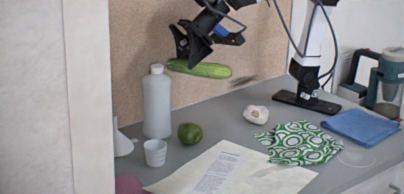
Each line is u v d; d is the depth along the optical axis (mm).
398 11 2540
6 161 1000
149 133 1772
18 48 950
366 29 2446
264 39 2089
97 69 1047
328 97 2050
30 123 1005
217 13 1749
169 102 1755
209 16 1741
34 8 945
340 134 1827
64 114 1039
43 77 993
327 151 1730
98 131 1090
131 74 1797
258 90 2084
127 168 1640
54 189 1076
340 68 2403
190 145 1753
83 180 1104
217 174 1620
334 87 2419
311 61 1910
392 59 2208
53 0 960
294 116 1925
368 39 2476
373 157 1722
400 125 1891
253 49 2072
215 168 1645
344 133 1816
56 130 1039
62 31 987
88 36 1016
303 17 2196
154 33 1800
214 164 1663
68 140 1061
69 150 1069
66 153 1067
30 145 1018
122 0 1697
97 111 1075
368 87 2345
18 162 1015
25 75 972
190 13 1858
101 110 1079
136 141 1758
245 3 1755
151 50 1813
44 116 1017
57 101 1023
